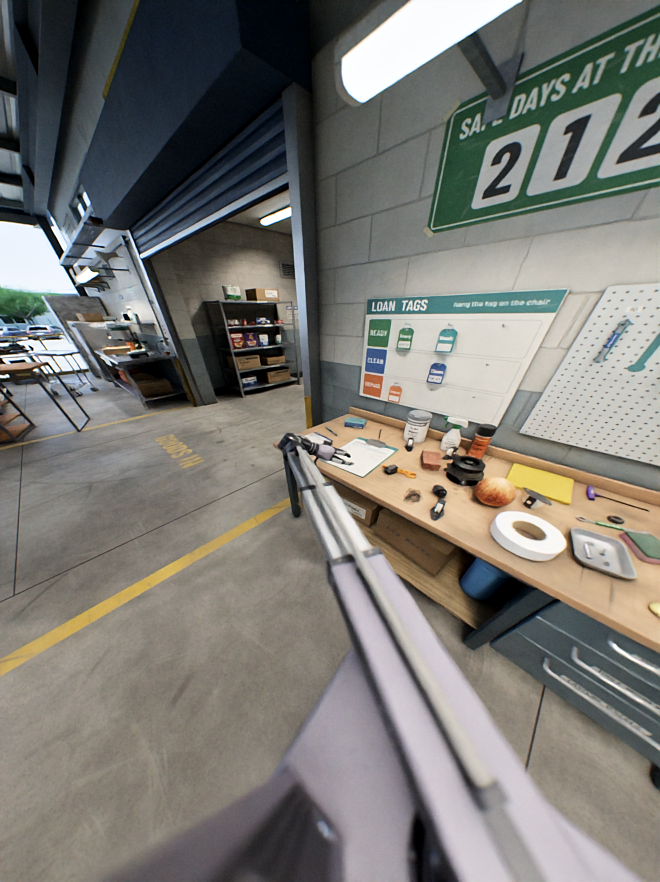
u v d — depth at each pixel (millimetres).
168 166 1425
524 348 892
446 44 476
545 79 624
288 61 881
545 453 1016
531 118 664
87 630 1107
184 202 1700
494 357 966
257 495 1907
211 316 3652
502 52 647
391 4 458
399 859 251
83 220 2737
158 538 1556
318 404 1838
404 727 246
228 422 3194
